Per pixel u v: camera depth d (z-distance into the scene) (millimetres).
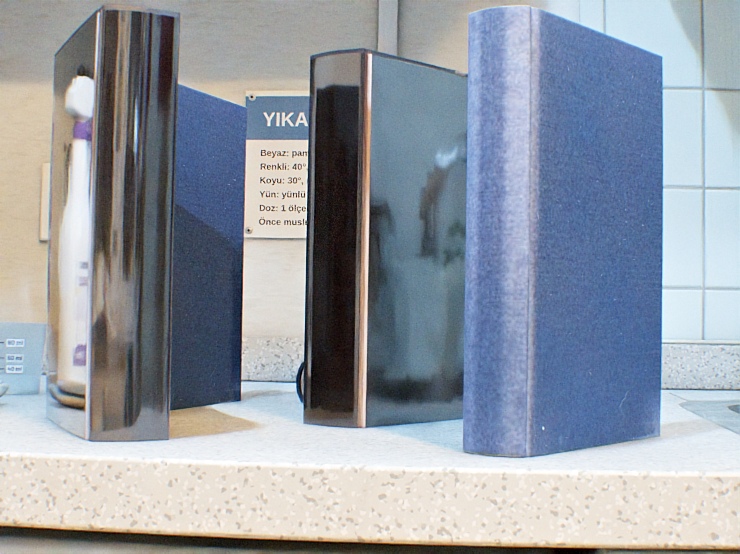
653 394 761
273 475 612
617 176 727
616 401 724
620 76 732
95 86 695
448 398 861
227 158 985
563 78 680
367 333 802
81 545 665
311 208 823
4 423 768
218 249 971
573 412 685
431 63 1282
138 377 690
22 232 1311
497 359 653
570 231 684
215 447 672
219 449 663
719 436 767
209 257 957
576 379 688
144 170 694
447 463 621
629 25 1259
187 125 922
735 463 627
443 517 605
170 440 701
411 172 836
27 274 1309
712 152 1248
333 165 809
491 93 660
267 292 1287
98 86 688
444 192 861
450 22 1282
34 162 1312
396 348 822
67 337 740
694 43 1253
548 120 667
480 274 661
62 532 689
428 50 1283
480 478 604
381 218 813
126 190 690
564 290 678
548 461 634
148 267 695
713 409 963
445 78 864
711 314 1243
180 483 616
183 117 916
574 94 689
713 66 1251
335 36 1291
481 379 658
